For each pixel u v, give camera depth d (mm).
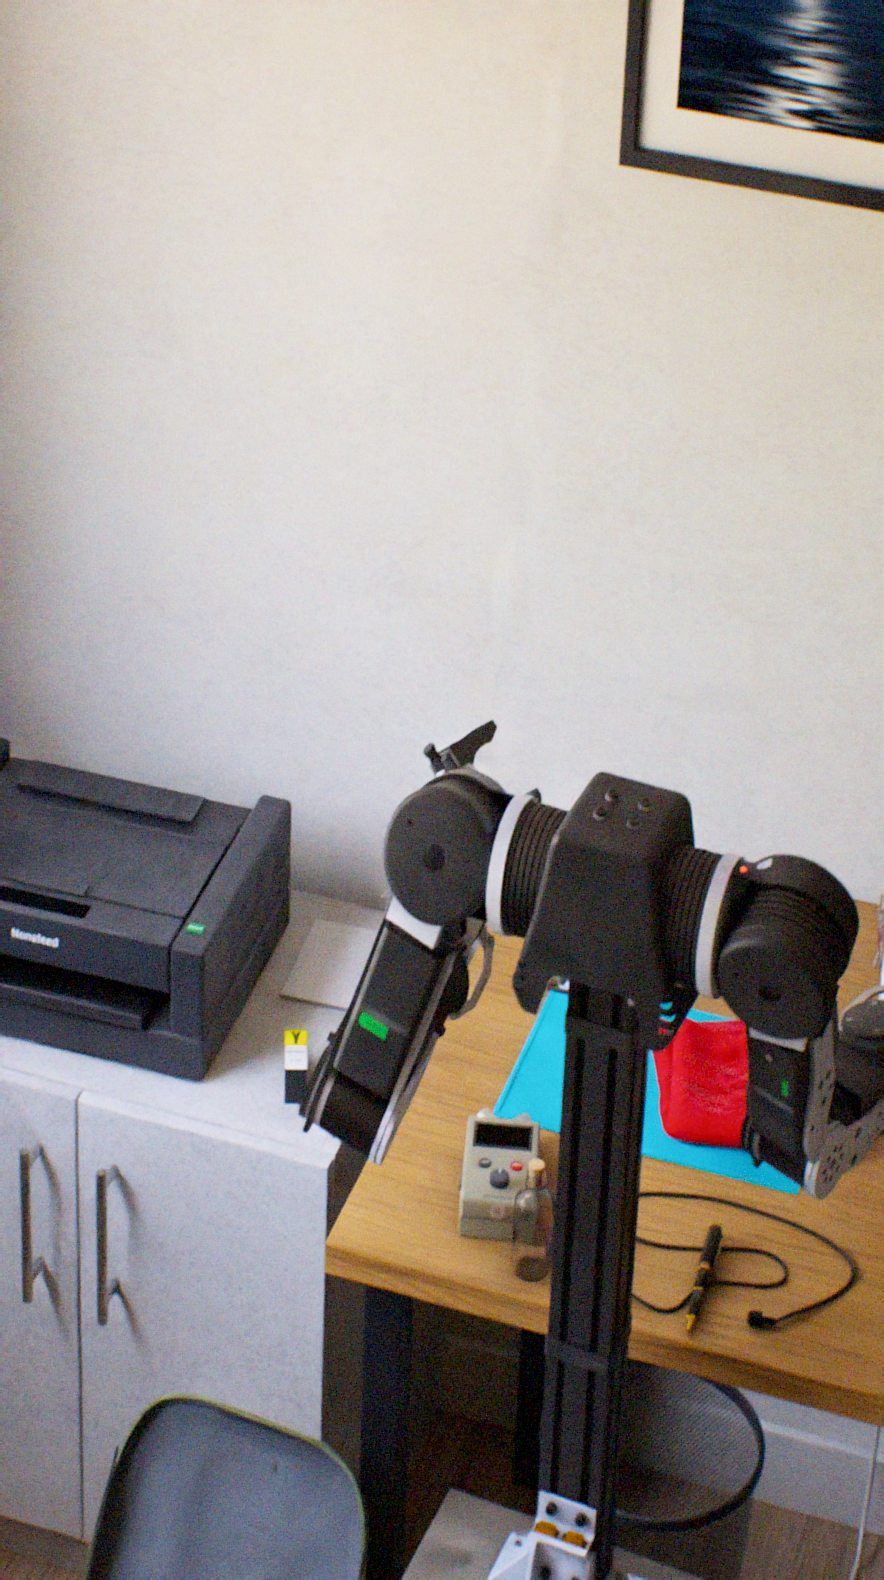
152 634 3764
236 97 3469
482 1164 3076
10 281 3646
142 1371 3571
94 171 3558
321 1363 3483
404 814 2695
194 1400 3175
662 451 3464
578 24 3312
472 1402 4023
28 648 3828
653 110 3293
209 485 3663
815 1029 2613
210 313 3579
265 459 3626
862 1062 2832
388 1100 2771
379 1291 3085
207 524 3683
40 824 3602
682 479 3469
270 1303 3474
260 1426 3161
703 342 3401
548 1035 3324
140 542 3721
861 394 3365
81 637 3798
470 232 3440
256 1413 3540
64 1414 3633
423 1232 3053
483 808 2696
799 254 3329
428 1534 3134
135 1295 3532
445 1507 3166
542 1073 3269
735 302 3372
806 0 3198
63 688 3834
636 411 3456
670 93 3280
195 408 3631
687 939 2616
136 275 3591
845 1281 3024
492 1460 3975
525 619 3596
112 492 3708
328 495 3617
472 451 3538
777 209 3318
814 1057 2675
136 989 3514
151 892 3500
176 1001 3444
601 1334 2823
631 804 2662
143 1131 3441
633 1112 2751
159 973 3437
